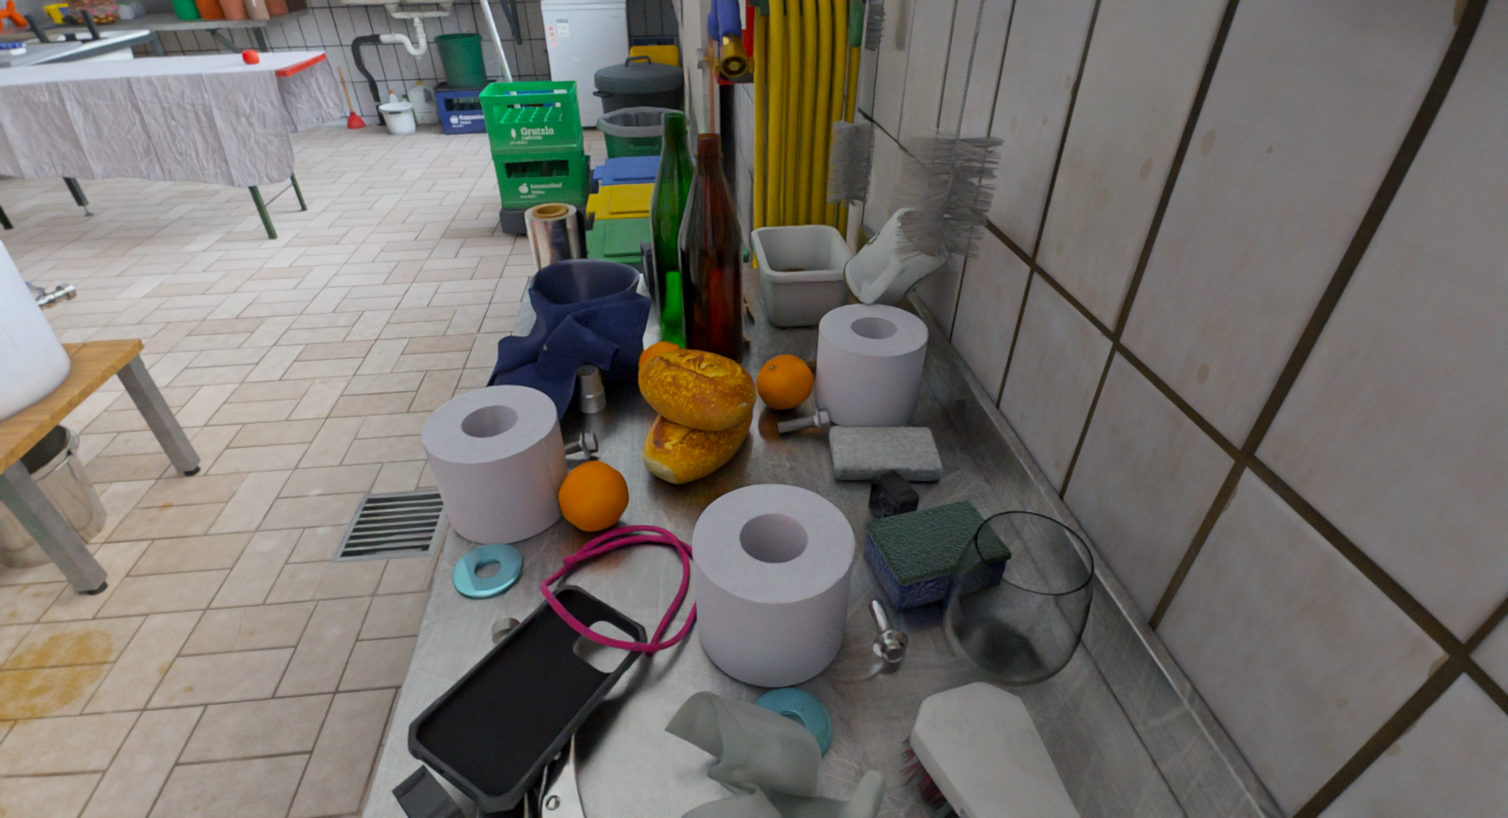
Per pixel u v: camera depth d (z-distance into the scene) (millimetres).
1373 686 301
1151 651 430
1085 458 511
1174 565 424
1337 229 304
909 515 561
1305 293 322
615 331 764
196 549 1725
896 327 705
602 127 3107
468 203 3818
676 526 606
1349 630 311
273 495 1887
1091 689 474
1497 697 253
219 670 1444
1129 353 456
